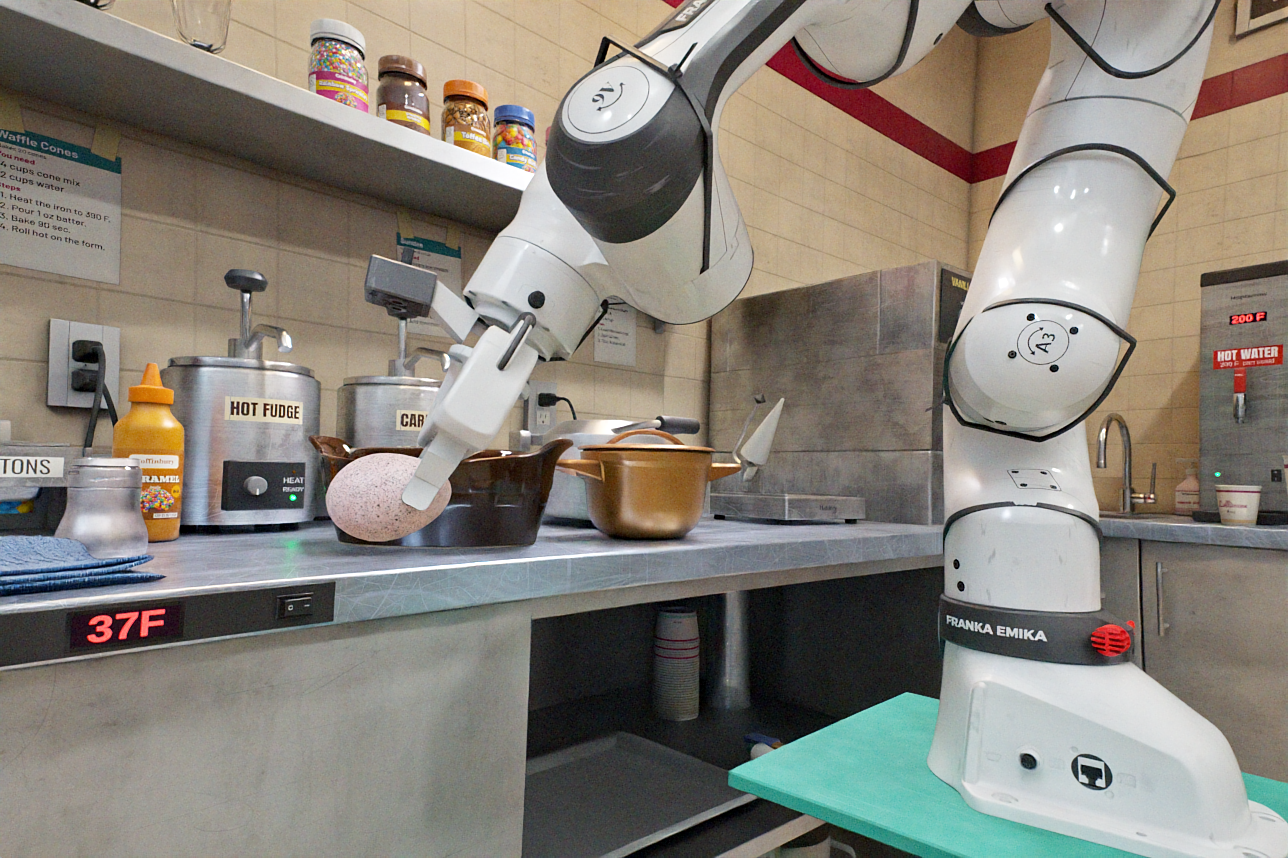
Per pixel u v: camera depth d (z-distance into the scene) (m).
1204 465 2.195
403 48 1.479
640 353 1.873
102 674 0.569
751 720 1.588
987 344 0.570
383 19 1.456
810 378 1.801
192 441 1.031
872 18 0.521
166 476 0.922
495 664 0.776
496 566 0.748
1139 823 0.565
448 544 0.858
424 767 0.727
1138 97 0.609
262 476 1.044
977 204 3.042
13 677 0.540
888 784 0.632
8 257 1.105
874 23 0.525
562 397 1.596
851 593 1.615
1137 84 0.610
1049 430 0.672
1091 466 2.727
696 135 0.442
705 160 0.456
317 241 1.363
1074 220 0.608
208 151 1.261
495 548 0.874
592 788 1.232
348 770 0.680
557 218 0.551
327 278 1.373
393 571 0.680
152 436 0.913
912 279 1.633
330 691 0.669
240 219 1.286
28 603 0.525
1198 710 1.899
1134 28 0.611
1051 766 0.592
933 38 0.567
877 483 1.669
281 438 1.069
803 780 0.632
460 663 0.750
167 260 1.220
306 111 1.120
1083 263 0.588
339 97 1.205
